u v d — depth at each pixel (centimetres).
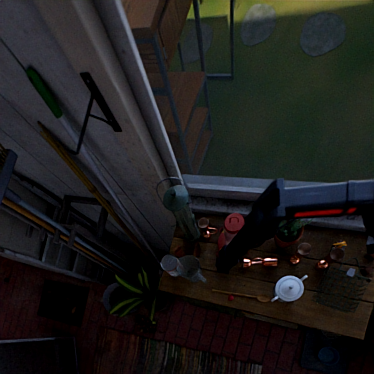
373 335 127.0
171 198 64.3
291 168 66.4
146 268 186.3
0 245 110.9
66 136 70.8
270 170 69.5
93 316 198.7
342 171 62.5
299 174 67.9
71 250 154.1
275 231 47.2
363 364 136.0
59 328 209.5
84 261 168.8
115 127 57.7
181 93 52.9
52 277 216.8
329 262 67.5
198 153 70.6
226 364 159.8
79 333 202.1
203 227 82.5
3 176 68.6
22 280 229.0
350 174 62.8
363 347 136.6
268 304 80.8
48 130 70.3
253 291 82.7
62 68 48.5
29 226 104.0
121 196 102.3
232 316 162.0
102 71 44.5
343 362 138.8
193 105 55.1
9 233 113.4
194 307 171.1
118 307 133.3
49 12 37.0
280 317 79.3
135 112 55.2
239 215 68.7
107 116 55.0
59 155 76.5
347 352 138.6
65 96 55.6
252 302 82.6
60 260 147.5
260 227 46.3
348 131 51.1
